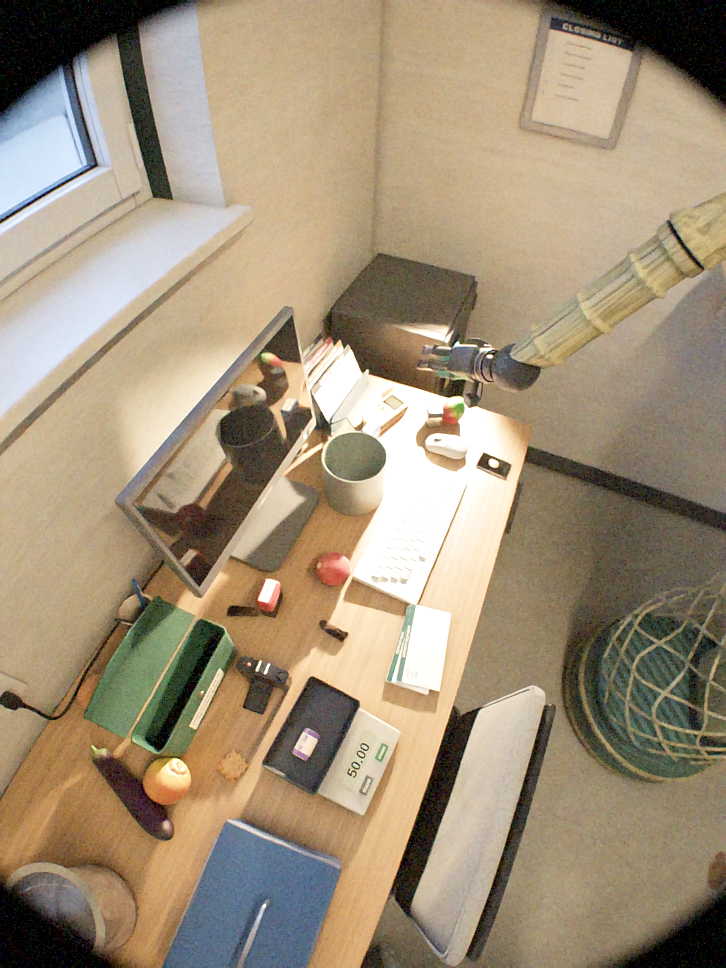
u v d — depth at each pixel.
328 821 0.750
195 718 0.788
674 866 1.262
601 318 0.658
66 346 0.597
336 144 1.116
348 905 0.679
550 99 1.072
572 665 1.581
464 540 1.068
